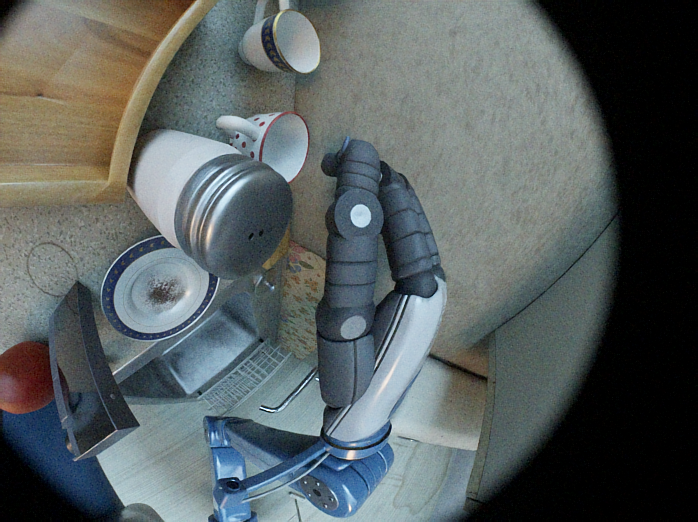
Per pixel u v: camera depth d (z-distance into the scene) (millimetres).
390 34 63
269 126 107
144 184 54
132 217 103
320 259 297
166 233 54
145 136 76
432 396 113
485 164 69
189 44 63
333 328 67
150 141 67
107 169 61
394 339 54
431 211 142
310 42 91
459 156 91
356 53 103
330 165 131
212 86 103
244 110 141
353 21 73
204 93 102
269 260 248
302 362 754
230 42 83
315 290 351
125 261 93
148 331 129
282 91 161
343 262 71
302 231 299
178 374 366
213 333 512
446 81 59
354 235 69
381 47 81
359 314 65
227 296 265
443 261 148
